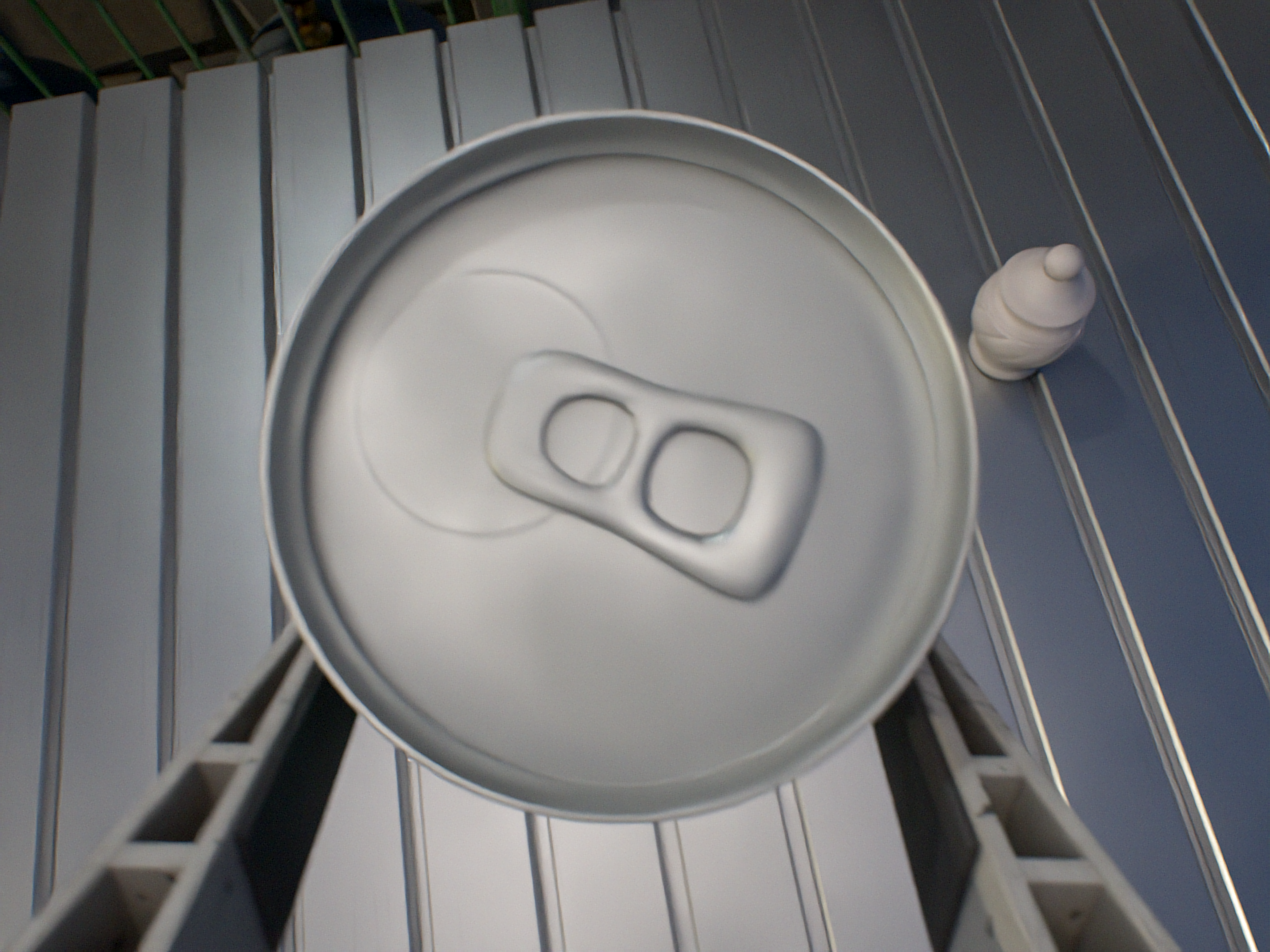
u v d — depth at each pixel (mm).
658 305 80
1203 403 458
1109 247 493
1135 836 390
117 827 71
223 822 71
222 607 450
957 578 73
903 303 79
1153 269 486
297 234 528
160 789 74
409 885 402
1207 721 404
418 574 77
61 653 456
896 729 92
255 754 78
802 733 75
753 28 563
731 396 79
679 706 76
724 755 76
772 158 78
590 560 77
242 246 527
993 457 454
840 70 547
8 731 435
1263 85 525
